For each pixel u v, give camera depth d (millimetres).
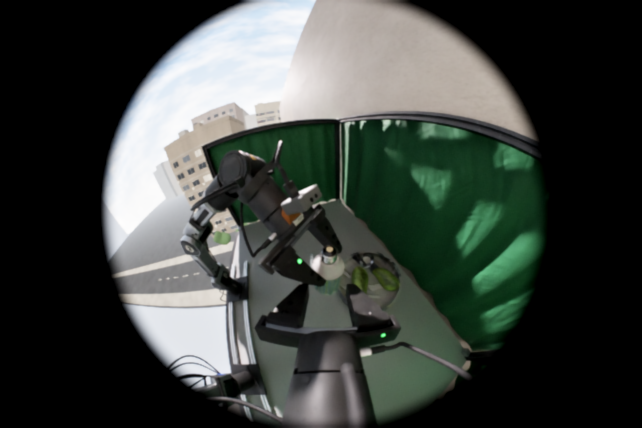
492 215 127
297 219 164
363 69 334
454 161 206
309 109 1138
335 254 169
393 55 183
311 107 1067
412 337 233
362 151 587
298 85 1202
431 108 211
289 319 87
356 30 179
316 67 643
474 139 129
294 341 71
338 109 670
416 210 392
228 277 361
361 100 462
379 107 394
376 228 682
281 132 612
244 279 459
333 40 319
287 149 689
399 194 464
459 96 113
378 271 464
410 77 201
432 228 333
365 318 88
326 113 835
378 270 468
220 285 296
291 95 1720
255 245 673
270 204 149
